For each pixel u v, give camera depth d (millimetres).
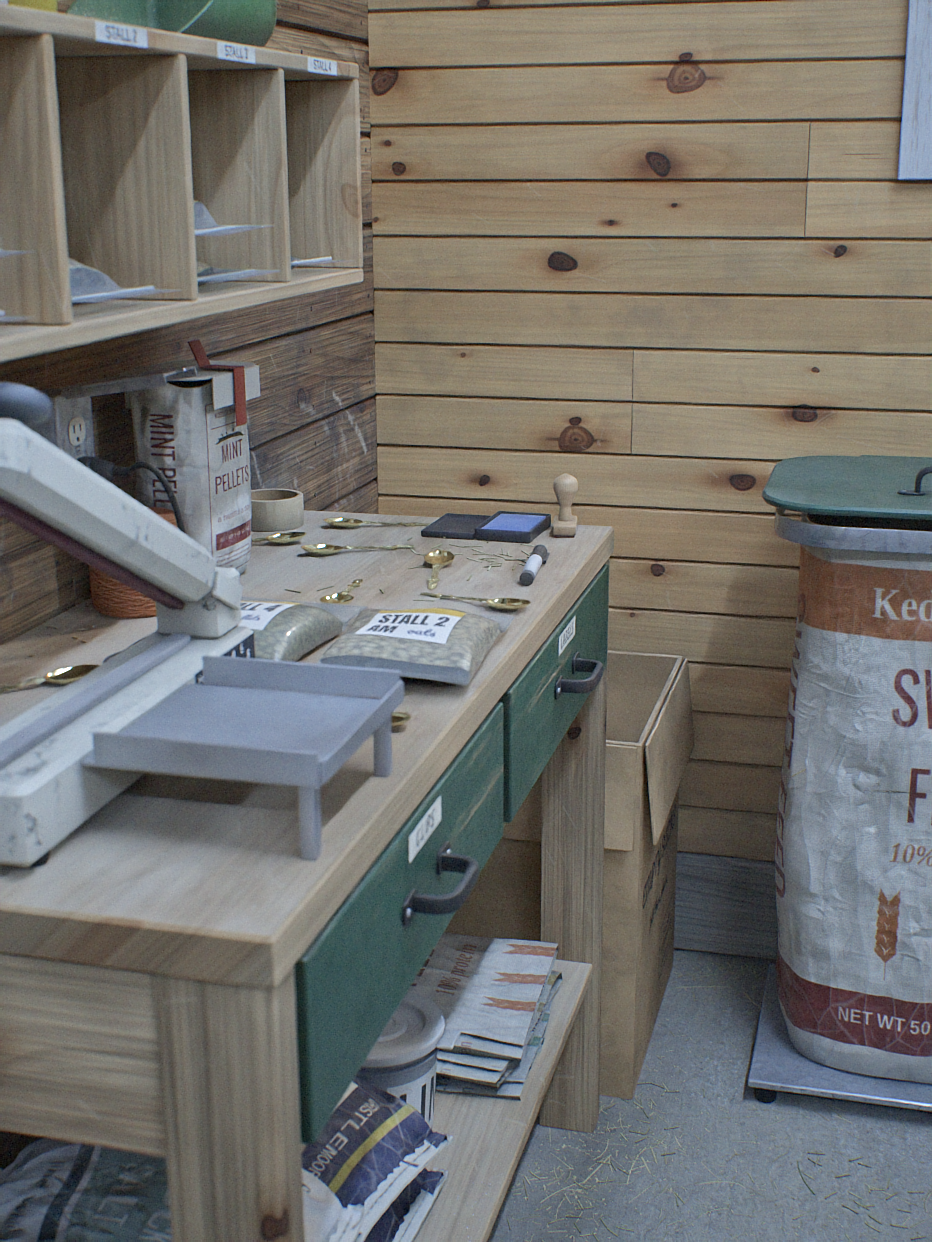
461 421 2670
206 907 1030
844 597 2190
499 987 2066
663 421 2582
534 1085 1934
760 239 2478
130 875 1077
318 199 1778
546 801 2180
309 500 2424
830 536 2120
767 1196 2160
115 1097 1070
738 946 2792
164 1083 1042
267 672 1266
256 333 2182
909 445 2492
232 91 1544
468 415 2664
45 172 1141
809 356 2496
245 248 1582
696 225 2487
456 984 2062
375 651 1442
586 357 2586
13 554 1629
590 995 2242
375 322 2663
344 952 1117
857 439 2510
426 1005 1831
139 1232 1295
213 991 1013
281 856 1105
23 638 1618
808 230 2446
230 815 1175
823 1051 2383
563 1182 2192
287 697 1251
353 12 2467
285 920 1012
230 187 1570
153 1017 1044
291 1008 1041
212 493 1764
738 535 2599
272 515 2073
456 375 2651
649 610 2677
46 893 1051
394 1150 1618
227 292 1469
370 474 2698
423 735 1337
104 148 1359
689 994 2685
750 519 2587
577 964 2225
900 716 2193
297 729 1180
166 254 1369
